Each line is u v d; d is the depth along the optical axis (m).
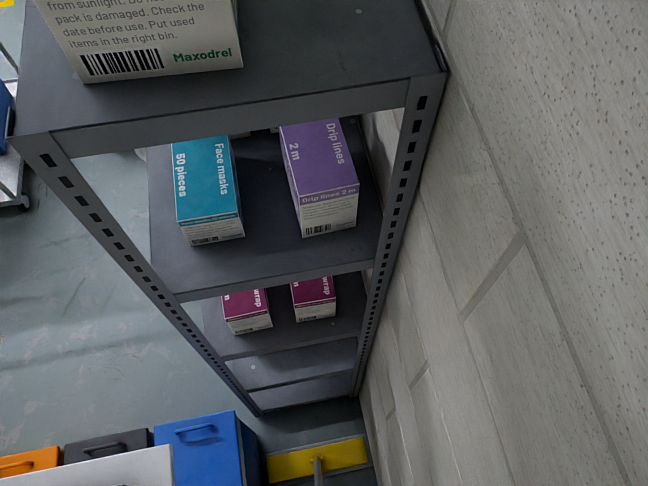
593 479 0.378
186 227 0.831
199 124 0.502
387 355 1.206
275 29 0.534
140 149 2.507
